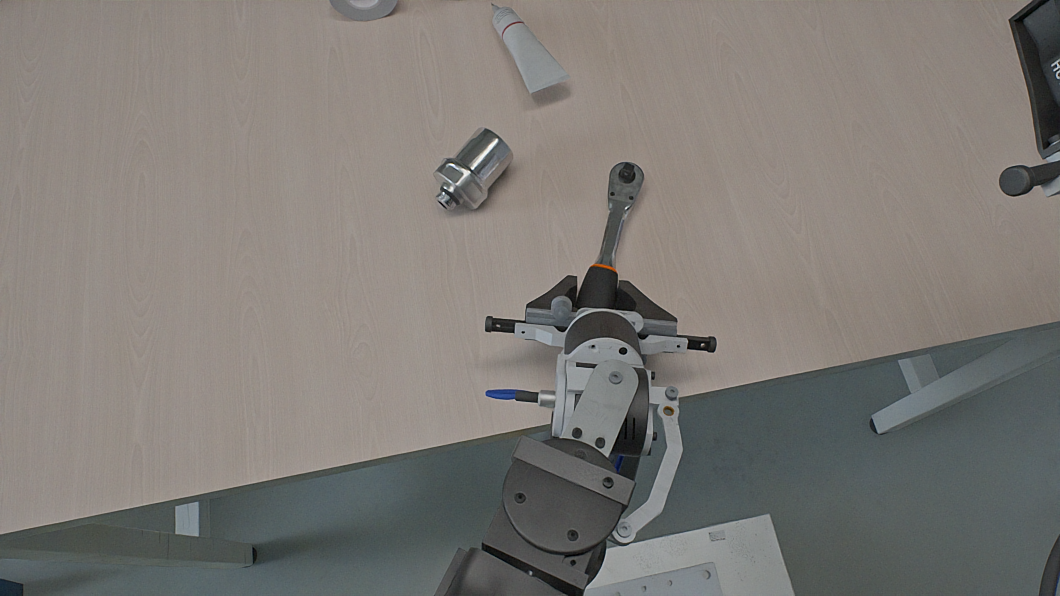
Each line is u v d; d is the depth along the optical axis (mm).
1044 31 352
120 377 617
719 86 730
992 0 770
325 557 1254
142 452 592
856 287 643
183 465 587
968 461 1307
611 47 751
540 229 668
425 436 595
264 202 682
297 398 608
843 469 1304
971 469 1301
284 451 591
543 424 598
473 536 1265
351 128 714
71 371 619
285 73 742
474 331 630
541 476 372
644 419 418
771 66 739
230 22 769
